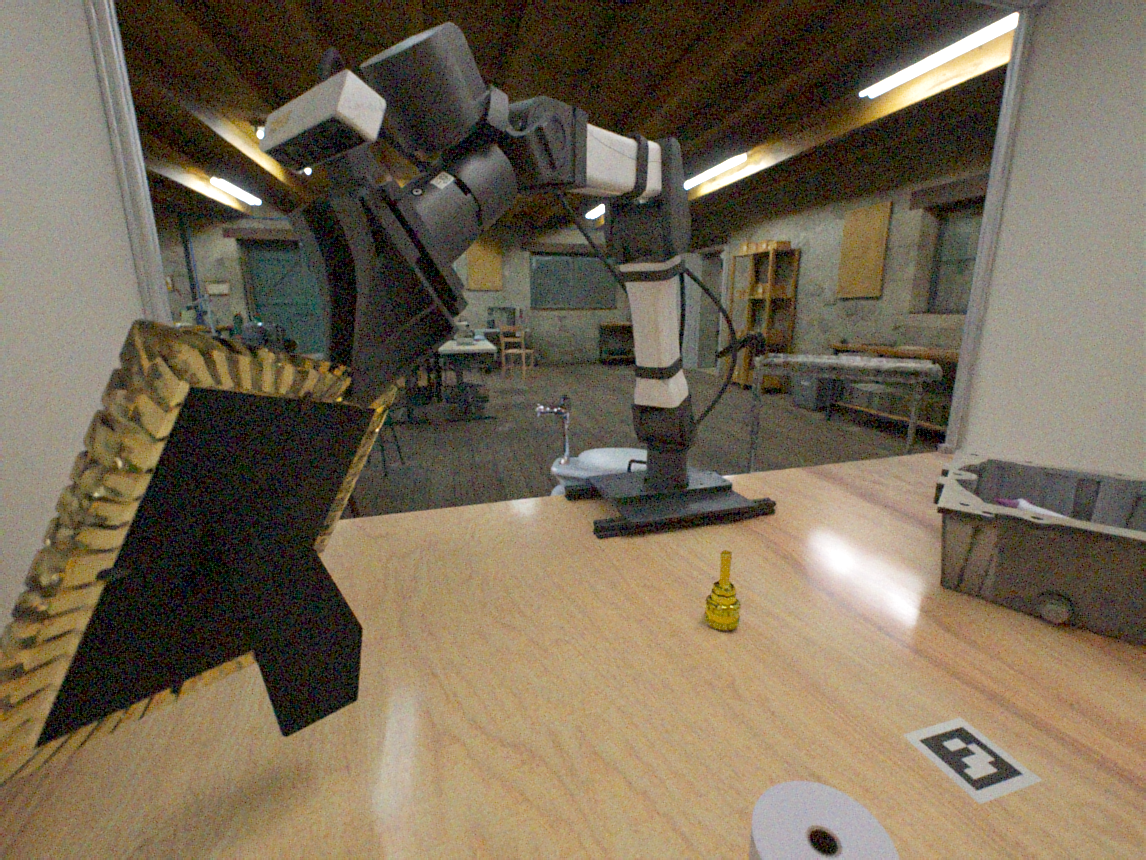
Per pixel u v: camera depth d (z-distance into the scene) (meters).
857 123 4.421
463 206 0.353
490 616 0.521
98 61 0.553
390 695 0.415
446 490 3.422
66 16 0.510
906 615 0.521
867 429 5.089
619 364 10.704
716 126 4.390
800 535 0.703
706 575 0.599
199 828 0.310
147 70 3.491
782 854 0.239
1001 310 0.995
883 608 0.534
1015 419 0.985
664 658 0.458
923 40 3.128
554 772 0.347
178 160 6.136
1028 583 0.515
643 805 0.324
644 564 0.625
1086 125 0.851
